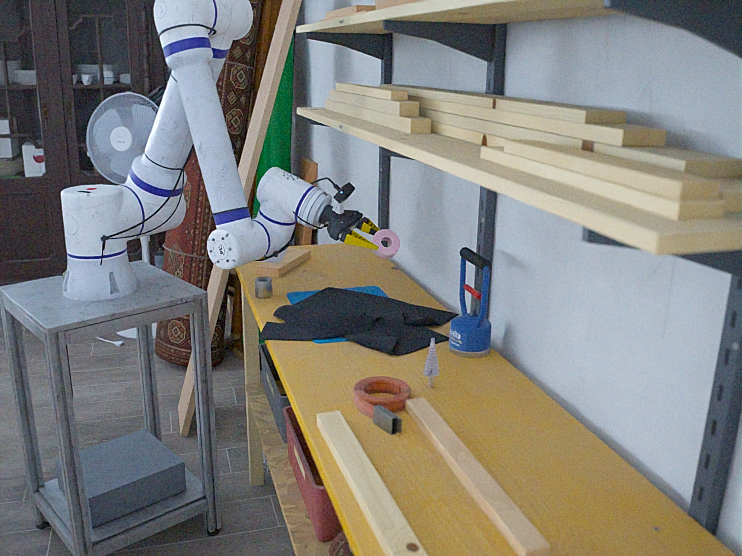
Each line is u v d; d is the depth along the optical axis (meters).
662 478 1.039
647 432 1.067
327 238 3.040
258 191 1.752
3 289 1.942
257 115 2.597
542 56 1.282
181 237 3.205
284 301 1.768
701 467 0.922
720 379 0.881
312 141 3.195
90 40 4.372
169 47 1.616
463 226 1.674
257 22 3.120
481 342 1.446
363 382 1.276
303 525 1.609
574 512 0.953
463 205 1.666
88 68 4.161
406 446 1.114
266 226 1.756
